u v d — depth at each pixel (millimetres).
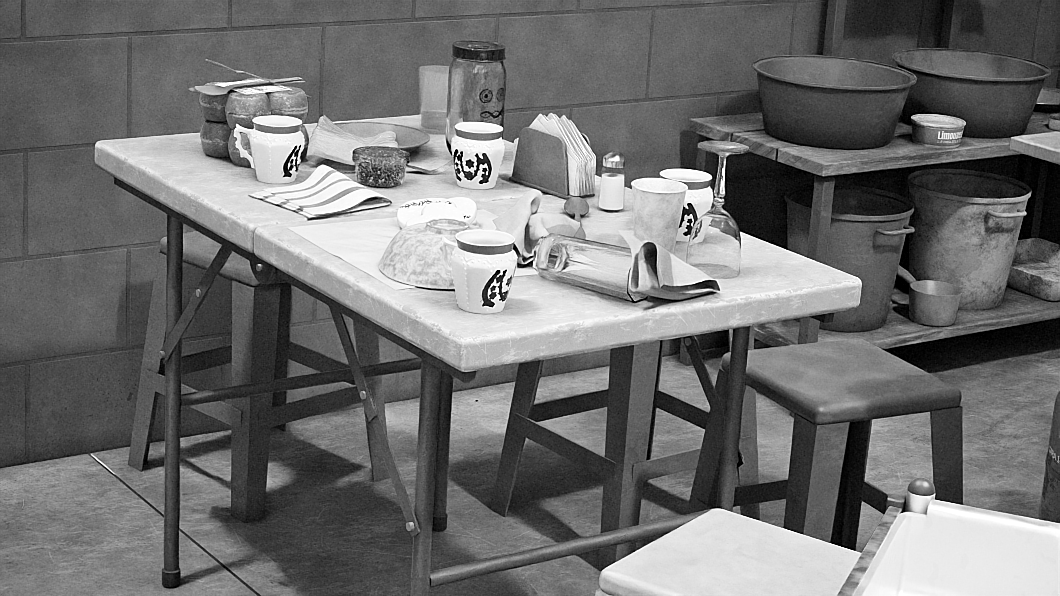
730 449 3022
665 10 4485
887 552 1829
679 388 4558
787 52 4717
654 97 4534
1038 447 4343
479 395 4436
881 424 4418
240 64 3943
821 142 4352
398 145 3425
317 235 2883
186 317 3245
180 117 3902
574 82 4400
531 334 2548
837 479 3193
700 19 4547
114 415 3998
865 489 3556
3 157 3726
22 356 3855
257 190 3101
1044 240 5202
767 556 2604
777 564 2583
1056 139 2904
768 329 4539
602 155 4497
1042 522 1881
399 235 2728
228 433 4134
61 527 3654
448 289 2672
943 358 4875
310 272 2789
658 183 2921
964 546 1899
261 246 2899
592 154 3169
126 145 3321
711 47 4586
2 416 3865
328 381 3515
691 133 4622
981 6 5029
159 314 3838
